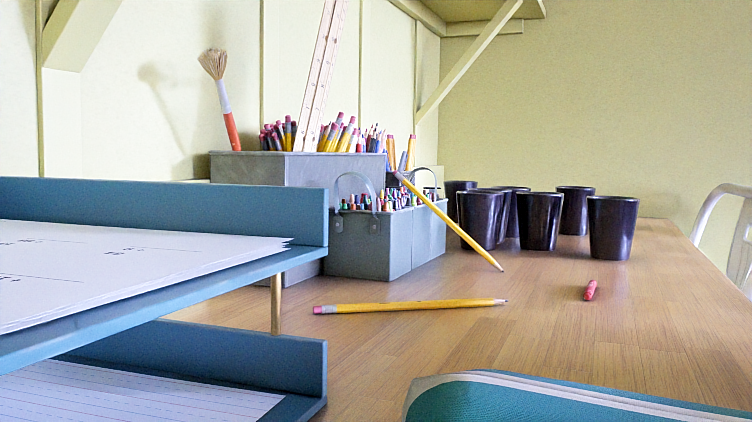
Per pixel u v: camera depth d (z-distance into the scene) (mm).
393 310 534
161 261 249
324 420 313
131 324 186
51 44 447
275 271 271
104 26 470
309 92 634
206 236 322
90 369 362
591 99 1418
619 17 1381
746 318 522
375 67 1119
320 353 326
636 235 1066
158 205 353
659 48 1358
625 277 694
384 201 698
